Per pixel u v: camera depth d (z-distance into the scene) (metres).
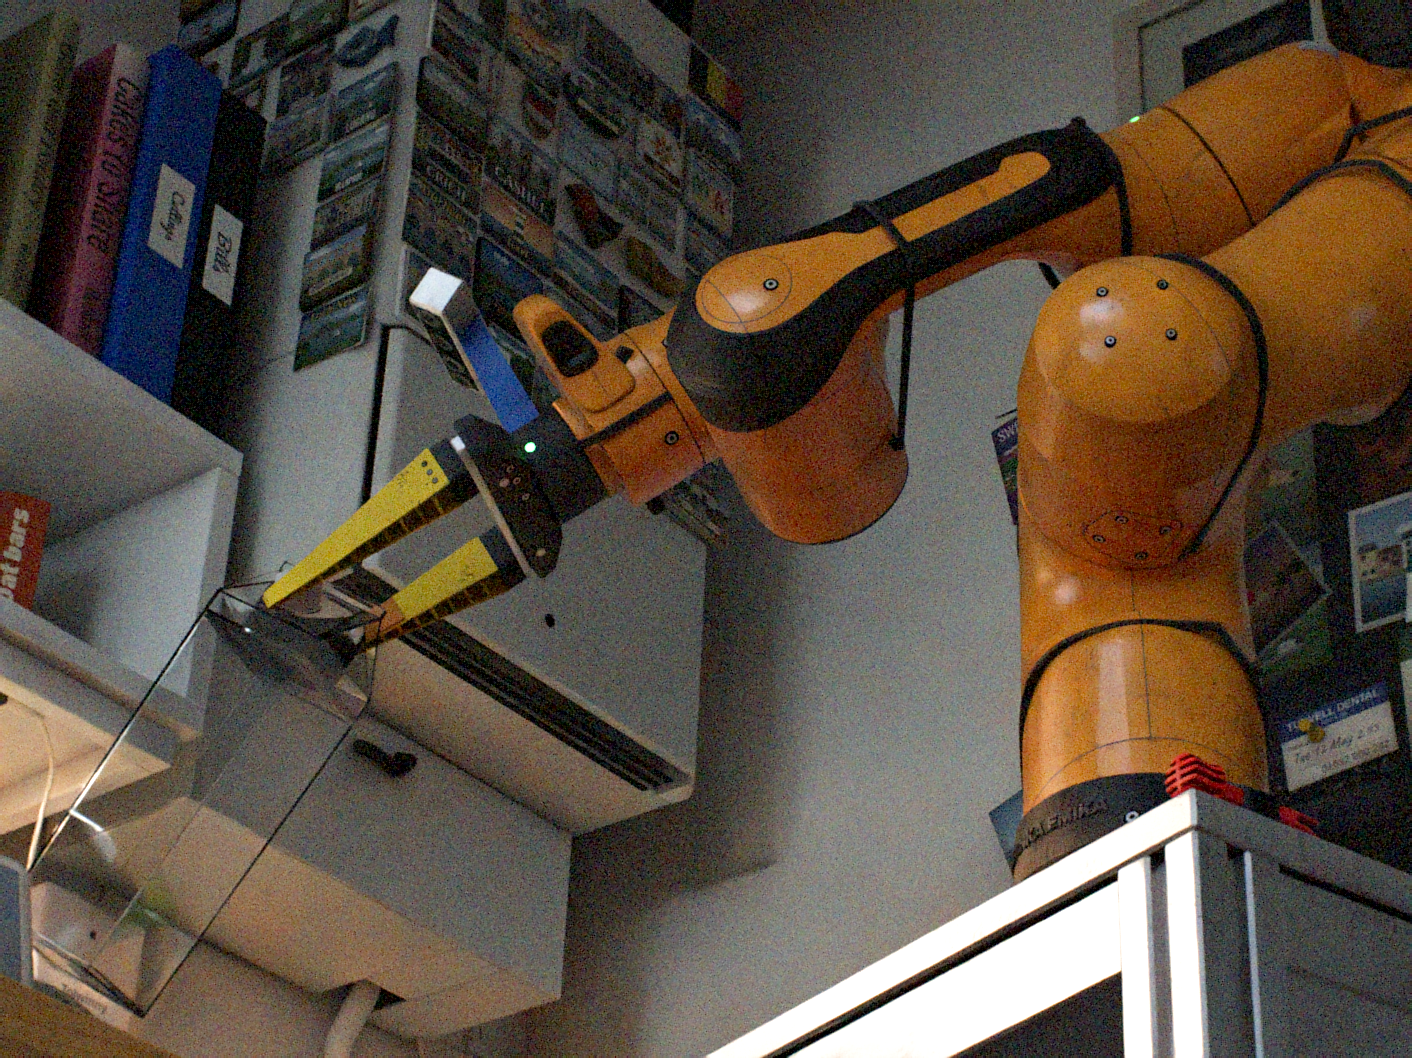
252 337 2.258
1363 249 1.457
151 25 2.537
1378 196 1.474
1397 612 2.128
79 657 1.949
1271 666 2.177
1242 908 1.025
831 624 2.505
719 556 2.631
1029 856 1.331
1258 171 1.641
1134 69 2.540
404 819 2.227
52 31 2.146
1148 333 1.354
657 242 2.489
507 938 2.278
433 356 2.198
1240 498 1.436
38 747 2.037
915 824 2.346
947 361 2.559
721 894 2.445
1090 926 1.055
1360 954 1.047
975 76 2.704
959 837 2.311
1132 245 1.628
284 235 2.295
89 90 2.199
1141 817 1.048
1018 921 1.089
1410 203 1.470
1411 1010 1.050
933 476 2.507
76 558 2.179
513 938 2.283
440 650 2.155
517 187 2.346
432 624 2.167
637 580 2.314
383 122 2.282
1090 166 1.612
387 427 2.136
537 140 2.395
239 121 2.264
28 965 1.425
